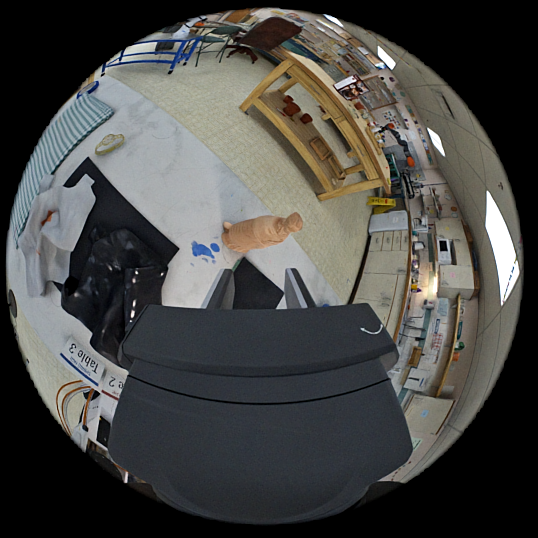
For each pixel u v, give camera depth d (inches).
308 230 65.71
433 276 66.31
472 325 28.00
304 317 2.03
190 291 14.02
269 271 19.03
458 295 42.06
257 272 17.82
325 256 72.92
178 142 12.04
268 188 53.75
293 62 19.46
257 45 24.98
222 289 3.48
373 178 45.08
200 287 14.57
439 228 65.12
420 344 53.28
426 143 78.69
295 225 8.73
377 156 38.45
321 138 57.11
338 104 27.78
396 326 56.30
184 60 22.21
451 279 47.03
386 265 79.50
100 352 6.44
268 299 18.75
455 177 47.16
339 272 80.88
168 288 12.84
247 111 46.69
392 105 71.28
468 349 23.80
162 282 11.81
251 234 11.51
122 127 7.70
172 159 12.04
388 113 84.38
